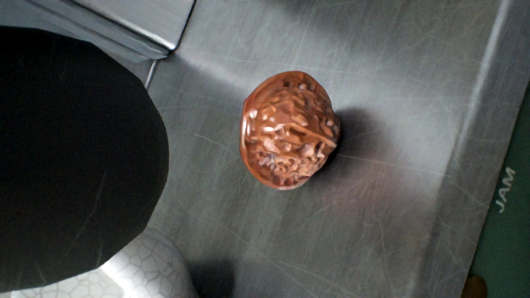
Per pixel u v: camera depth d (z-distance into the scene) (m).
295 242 0.200
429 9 0.186
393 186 0.169
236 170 0.261
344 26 0.227
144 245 0.179
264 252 0.215
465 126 0.155
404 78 0.183
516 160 0.190
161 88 0.413
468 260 0.159
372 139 0.185
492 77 0.157
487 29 0.161
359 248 0.171
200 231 0.268
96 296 0.191
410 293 0.149
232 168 0.265
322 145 0.187
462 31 0.169
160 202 0.327
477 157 0.157
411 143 0.169
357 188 0.182
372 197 0.175
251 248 0.224
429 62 0.176
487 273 0.187
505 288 0.193
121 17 0.392
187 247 0.274
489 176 0.160
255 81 0.280
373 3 0.216
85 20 0.393
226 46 0.332
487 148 0.159
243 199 0.244
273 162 0.193
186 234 0.280
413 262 0.152
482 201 0.160
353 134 0.195
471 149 0.155
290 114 0.182
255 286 0.211
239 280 0.222
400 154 0.171
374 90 0.194
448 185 0.153
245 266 0.222
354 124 0.197
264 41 0.289
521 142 0.190
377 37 0.205
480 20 0.164
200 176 0.293
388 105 0.185
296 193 0.211
